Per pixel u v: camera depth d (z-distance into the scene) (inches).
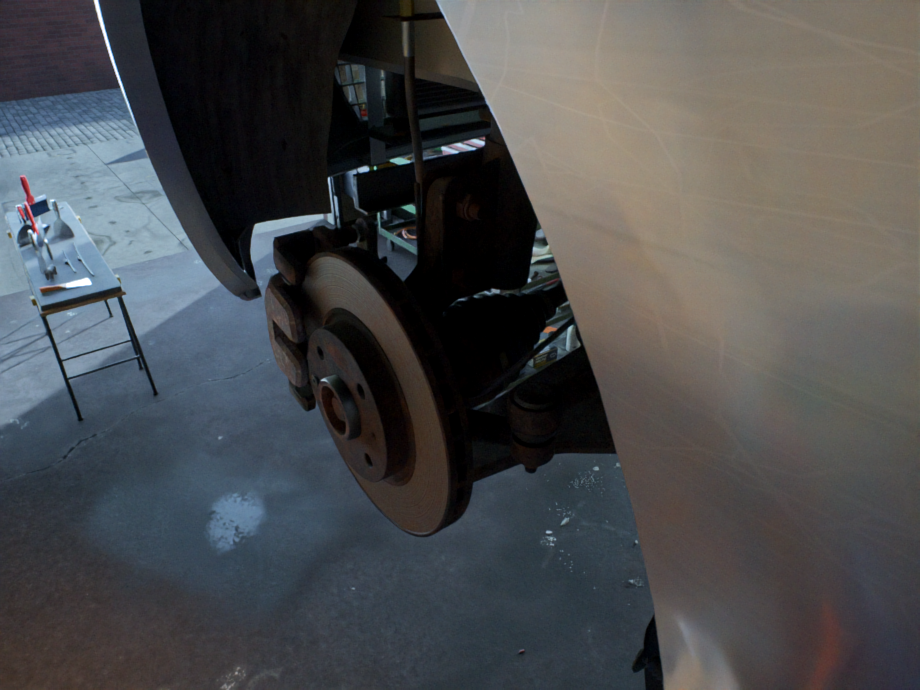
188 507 119.23
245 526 115.17
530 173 6.49
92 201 270.02
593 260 6.25
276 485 124.04
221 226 31.31
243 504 119.80
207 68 26.91
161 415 143.25
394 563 107.91
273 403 146.72
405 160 190.83
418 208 20.79
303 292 23.54
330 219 244.01
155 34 24.55
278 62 28.35
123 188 284.67
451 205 19.97
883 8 3.87
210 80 27.37
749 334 5.23
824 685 6.19
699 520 6.52
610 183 5.71
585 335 6.79
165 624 98.24
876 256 4.36
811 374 4.97
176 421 141.35
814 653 6.10
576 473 126.10
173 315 183.11
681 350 5.81
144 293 195.29
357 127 52.40
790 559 5.83
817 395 4.99
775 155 4.58
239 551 110.32
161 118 26.50
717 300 5.33
